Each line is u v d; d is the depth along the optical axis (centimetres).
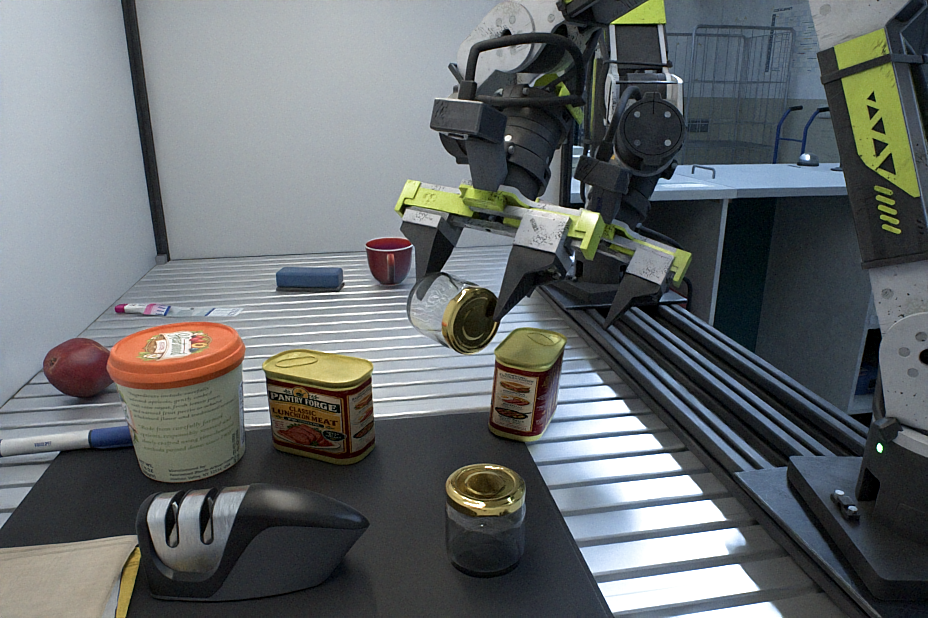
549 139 55.6
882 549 40.3
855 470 48.9
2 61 74.7
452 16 129.0
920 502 40.1
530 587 44.3
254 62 125.8
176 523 43.2
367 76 130.0
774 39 467.9
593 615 41.8
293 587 43.7
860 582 39.6
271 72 126.8
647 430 66.1
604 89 70.9
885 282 40.1
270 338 91.1
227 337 58.6
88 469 58.3
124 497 54.2
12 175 76.1
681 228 230.2
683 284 231.3
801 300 260.7
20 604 40.1
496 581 44.9
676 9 561.5
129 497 54.2
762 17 516.0
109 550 45.4
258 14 123.2
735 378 76.0
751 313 287.0
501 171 52.9
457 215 57.0
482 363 82.4
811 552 42.7
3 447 59.4
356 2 125.4
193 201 132.0
